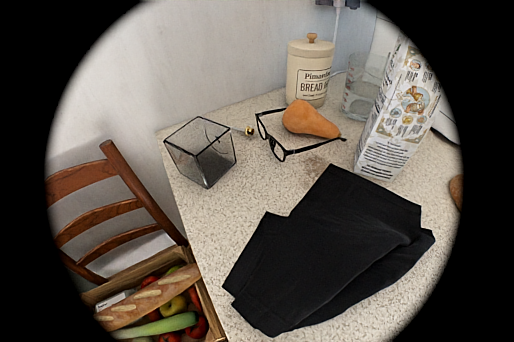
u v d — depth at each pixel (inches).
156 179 21.04
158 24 11.87
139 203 18.66
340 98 18.85
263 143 14.85
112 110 14.13
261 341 6.90
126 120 15.28
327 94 19.54
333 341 6.64
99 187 17.79
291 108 13.55
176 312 18.50
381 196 10.78
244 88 19.15
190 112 17.96
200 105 18.00
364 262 7.60
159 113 16.46
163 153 14.97
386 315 6.94
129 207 18.57
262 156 13.89
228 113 18.21
